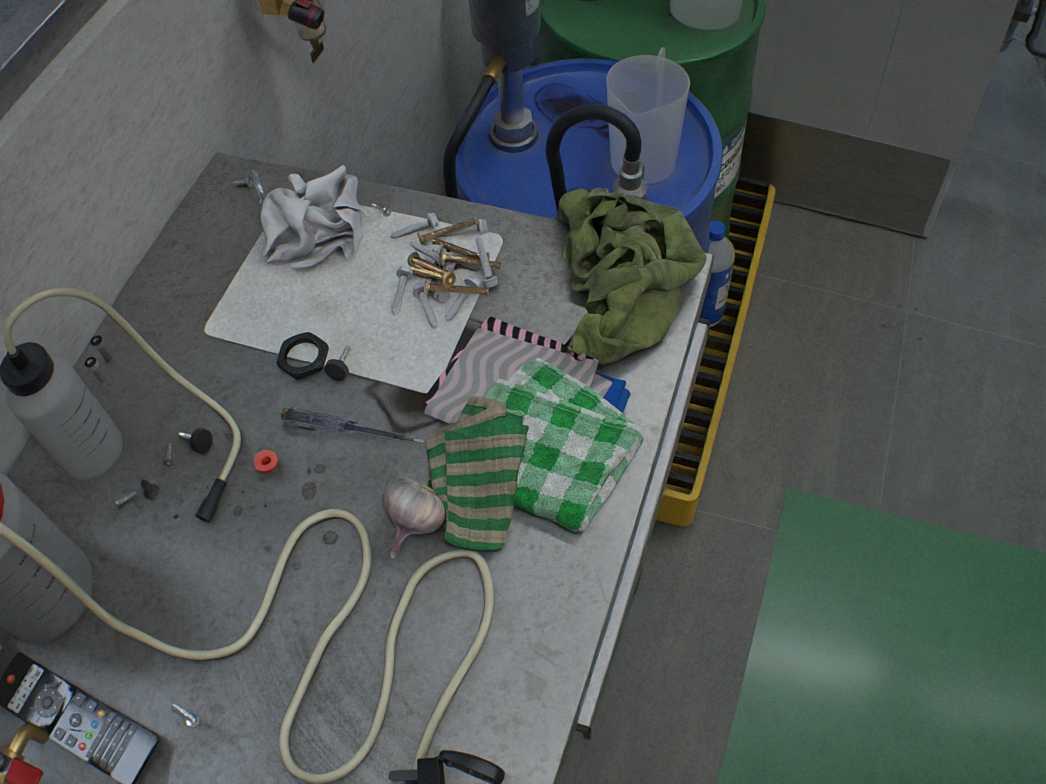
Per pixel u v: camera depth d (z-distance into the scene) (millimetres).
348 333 956
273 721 753
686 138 1393
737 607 1721
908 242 2170
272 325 965
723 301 1853
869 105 1918
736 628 1699
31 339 884
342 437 895
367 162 1552
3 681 756
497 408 862
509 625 793
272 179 1083
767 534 1795
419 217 1036
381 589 814
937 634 1671
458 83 1858
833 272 2127
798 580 1742
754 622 1704
